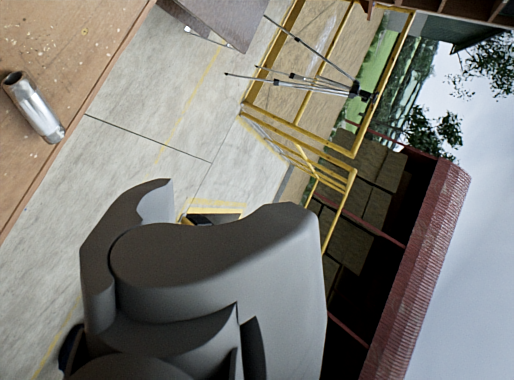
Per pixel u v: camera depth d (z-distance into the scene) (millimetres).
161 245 131
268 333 119
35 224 1530
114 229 145
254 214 153
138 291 108
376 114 39235
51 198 1556
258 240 130
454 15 2022
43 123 249
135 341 101
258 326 118
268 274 122
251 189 4659
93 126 1621
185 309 107
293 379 124
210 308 109
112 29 303
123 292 112
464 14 1997
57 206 1607
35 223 1528
